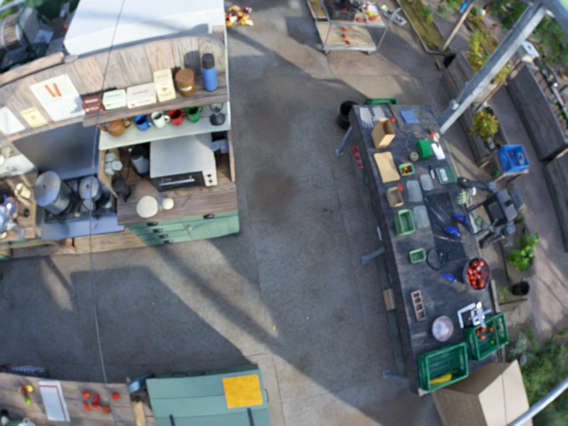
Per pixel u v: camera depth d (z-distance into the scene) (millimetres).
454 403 2444
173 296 2996
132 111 1738
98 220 2413
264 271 3180
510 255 3483
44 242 2576
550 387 2865
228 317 2996
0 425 1451
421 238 2628
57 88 1575
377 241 3140
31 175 2291
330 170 3613
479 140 3767
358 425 2740
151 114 2081
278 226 3343
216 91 1835
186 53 1665
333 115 3863
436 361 2291
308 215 3417
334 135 3769
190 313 2964
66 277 2888
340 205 3492
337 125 3821
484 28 5110
